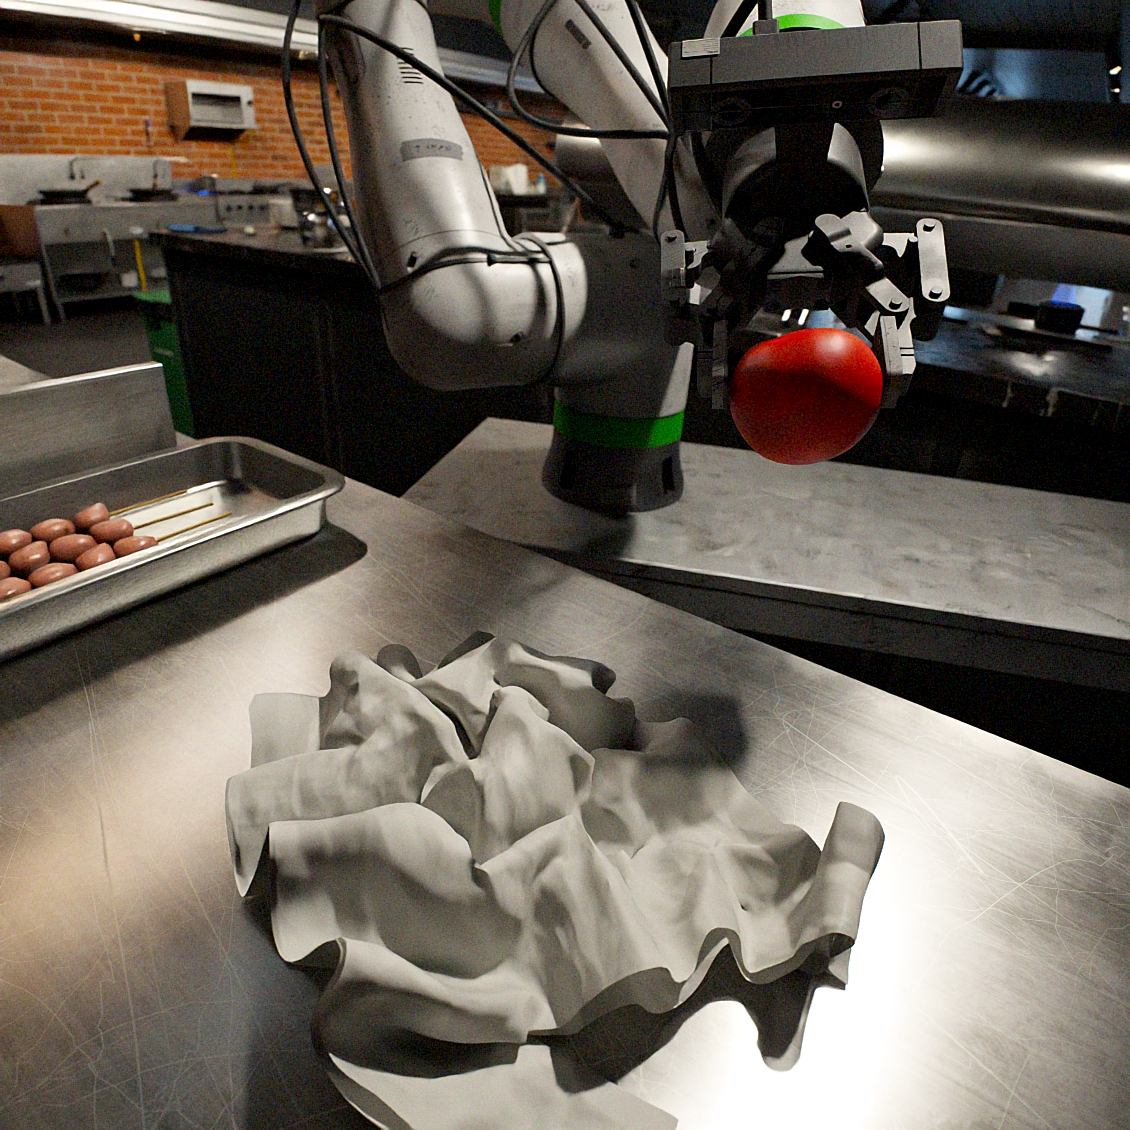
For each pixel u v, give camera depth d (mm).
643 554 655
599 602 502
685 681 430
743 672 441
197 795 331
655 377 680
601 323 623
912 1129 225
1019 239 1251
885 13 4699
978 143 1223
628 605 501
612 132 543
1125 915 299
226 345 2641
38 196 5346
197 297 2642
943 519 768
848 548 691
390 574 519
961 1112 230
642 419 698
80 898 279
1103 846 333
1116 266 1184
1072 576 668
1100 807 355
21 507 509
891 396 312
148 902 281
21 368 994
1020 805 354
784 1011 259
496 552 557
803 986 268
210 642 435
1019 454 1284
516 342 598
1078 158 1144
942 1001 264
